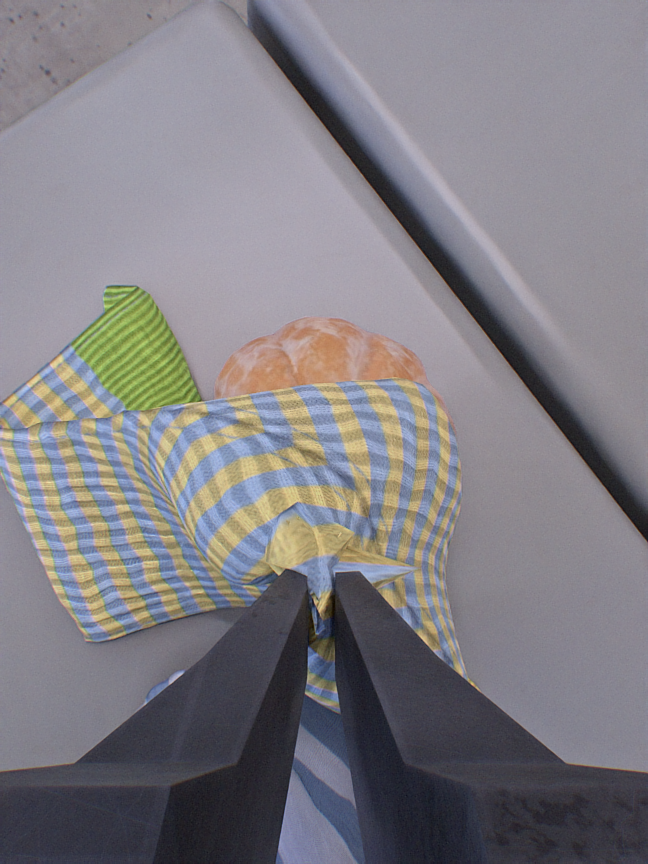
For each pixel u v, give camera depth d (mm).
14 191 207
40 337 205
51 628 199
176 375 194
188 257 211
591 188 227
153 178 212
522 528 217
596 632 217
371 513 127
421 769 61
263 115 217
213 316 211
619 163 229
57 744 197
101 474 170
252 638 91
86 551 184
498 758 68
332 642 117
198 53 216
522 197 225
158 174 212
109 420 156
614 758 215
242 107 216
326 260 216
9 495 201
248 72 217
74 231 208
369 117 223
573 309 224
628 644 218
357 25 223
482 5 228
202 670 84
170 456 138
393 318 217
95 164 210
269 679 82
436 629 142
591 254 226
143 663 201
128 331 190
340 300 216
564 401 230
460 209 223
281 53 235
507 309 226
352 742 99
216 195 214
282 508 116
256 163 216
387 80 222
